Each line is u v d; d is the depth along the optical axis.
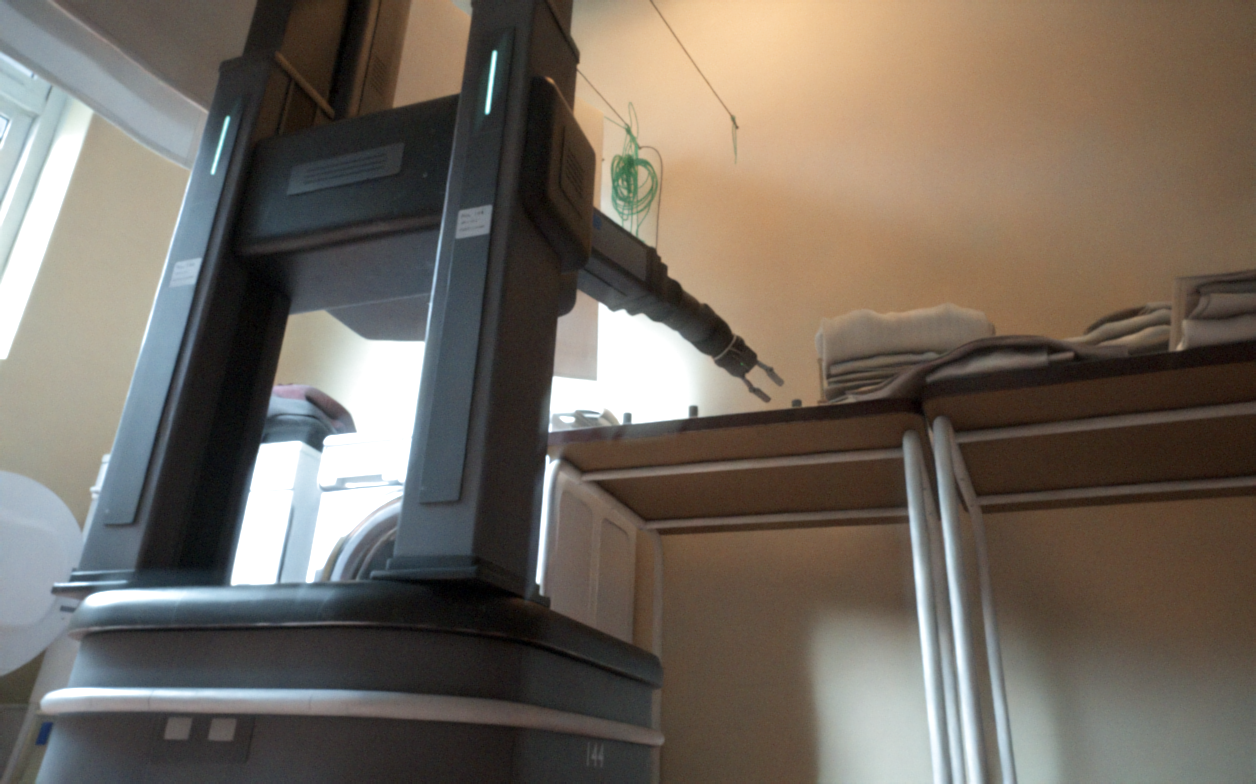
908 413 1.504
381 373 2.946
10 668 2.006
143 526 0.848
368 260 0.972
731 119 2.762
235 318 0.976
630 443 1.695
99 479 2.313
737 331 2.529
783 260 2.567
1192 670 1.842
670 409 2.508
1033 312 2.249
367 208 0.931
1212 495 1.831
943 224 2.432
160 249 2.843
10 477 2.055
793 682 2.107
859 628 2.102
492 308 0.809
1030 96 2.490
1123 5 2.499
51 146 2.742
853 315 1.974
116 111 1.296
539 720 0.730
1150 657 1.875
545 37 0.972
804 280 2.517
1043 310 2.242
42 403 2.443
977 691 1.272
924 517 1.443
